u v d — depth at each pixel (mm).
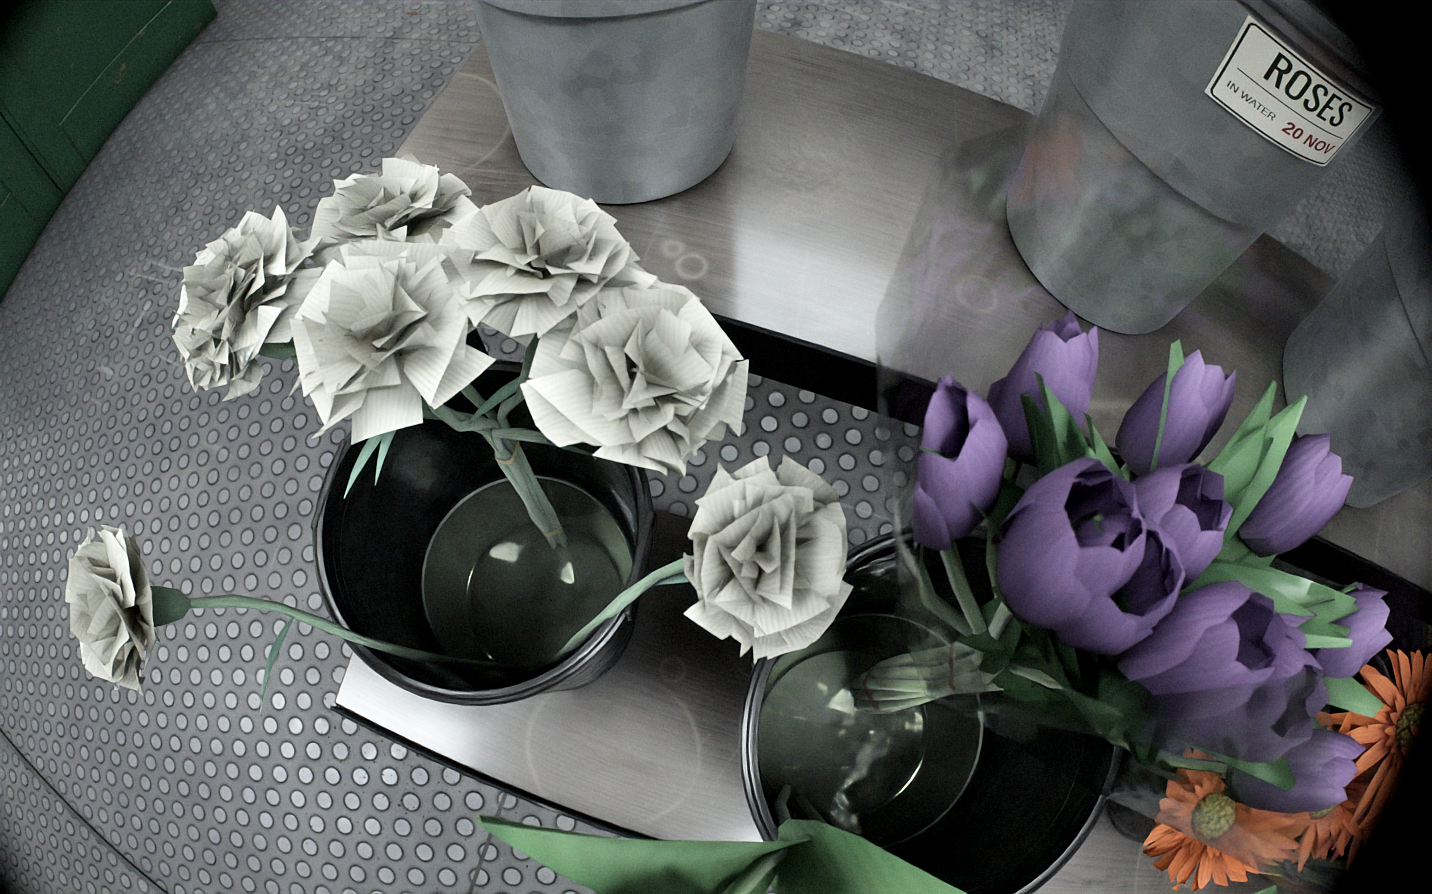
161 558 693
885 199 382
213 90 1009
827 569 217
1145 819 417
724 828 495
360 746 626
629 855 146
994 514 169
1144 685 144
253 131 949
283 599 680
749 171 389
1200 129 205
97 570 185
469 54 984
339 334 201
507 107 343
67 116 861
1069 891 456
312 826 592
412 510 432
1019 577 145
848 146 398
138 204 910
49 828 547
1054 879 462
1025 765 338
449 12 1037
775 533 210
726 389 218
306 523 711
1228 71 174
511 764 514
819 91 417
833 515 223
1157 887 445
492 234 220
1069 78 267
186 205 897
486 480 471
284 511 715
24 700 613
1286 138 177
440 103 419
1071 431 171
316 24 1059
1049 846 261
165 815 581
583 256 218
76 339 815
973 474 145
